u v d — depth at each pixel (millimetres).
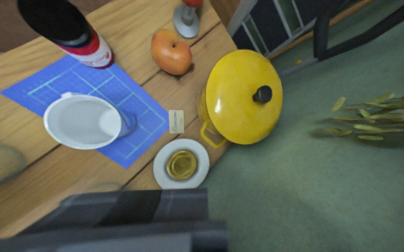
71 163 244
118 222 58
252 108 226
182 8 261
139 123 276
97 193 59
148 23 273
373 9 423
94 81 245
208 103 213
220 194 248
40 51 222
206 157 324
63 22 170
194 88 317
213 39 326
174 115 300
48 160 234
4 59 211
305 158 185
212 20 322
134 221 70
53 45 227
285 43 851
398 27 278
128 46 262
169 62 233
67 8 171
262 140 286
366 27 364
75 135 180
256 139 252
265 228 153
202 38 316
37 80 221
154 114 285
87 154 251
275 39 867
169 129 302
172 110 296
